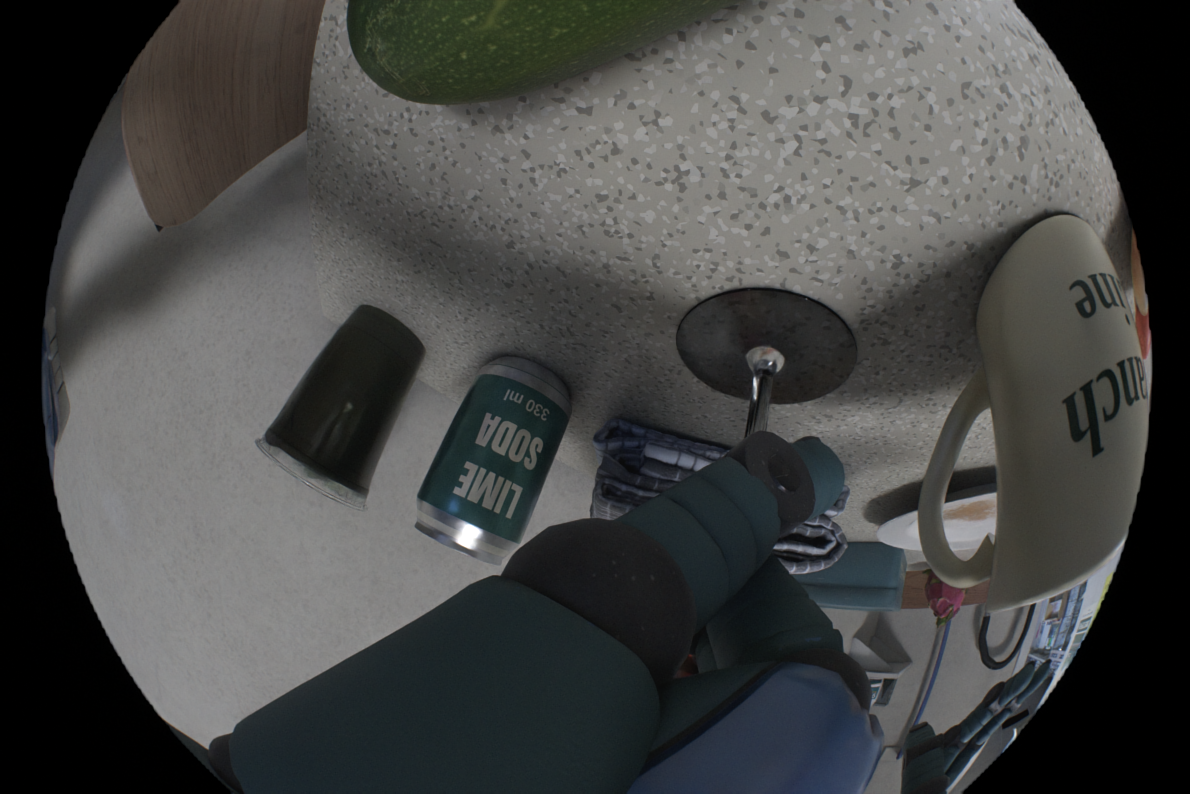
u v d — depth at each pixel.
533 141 0.099
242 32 0.069
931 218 0.069
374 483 0.309
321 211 0.158
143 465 0.151
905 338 0.106
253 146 0.166
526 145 0.100
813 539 0.203
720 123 0.077
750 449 0.053
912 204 0.069
